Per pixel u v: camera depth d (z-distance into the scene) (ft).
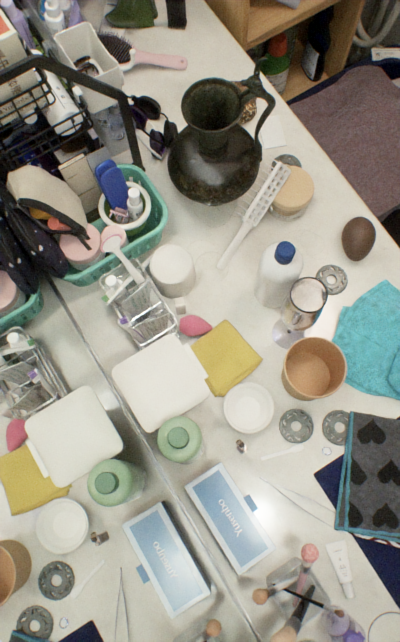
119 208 3.111
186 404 2.596
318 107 4.808
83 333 3.134
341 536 2.883
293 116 3.554
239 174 2.998
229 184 2.995
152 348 2.671
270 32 3.941
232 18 3.782
